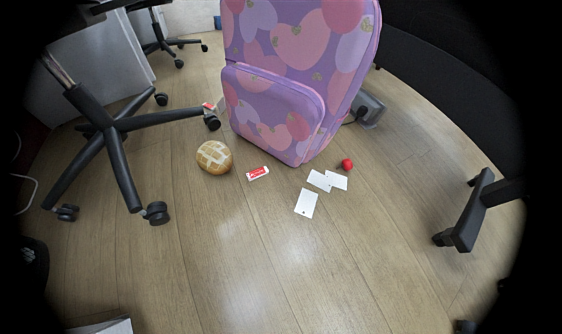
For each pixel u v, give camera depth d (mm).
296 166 389
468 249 214
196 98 590
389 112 666
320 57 193
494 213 379
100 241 267
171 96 597
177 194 358
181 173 392
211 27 1398
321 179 413
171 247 290
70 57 322
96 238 269
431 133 623
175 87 642
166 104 554
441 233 311
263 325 227
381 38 441
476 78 237
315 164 440
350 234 334
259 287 266
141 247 279
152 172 385
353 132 539
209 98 592
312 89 238
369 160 468
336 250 313
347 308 246
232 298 251
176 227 315
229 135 479
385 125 594
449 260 291
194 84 658
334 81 207
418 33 348
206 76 709
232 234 320
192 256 286
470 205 287
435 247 314
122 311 202
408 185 425
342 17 138
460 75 271
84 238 262
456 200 405
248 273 279
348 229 341
